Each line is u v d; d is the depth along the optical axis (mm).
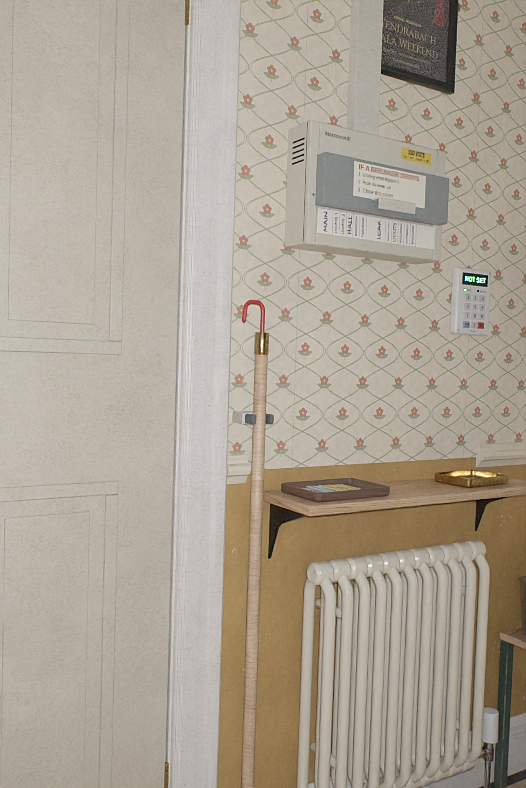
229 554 1582
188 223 1476
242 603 1606
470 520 1961
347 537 1747
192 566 1511
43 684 1387
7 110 1300
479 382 1947
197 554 1515
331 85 1649
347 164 1540
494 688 2048
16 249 1318
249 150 1550
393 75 1725
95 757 1454
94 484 1414
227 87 1489
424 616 1696
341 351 1705
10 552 1342
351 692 1696
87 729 1442
